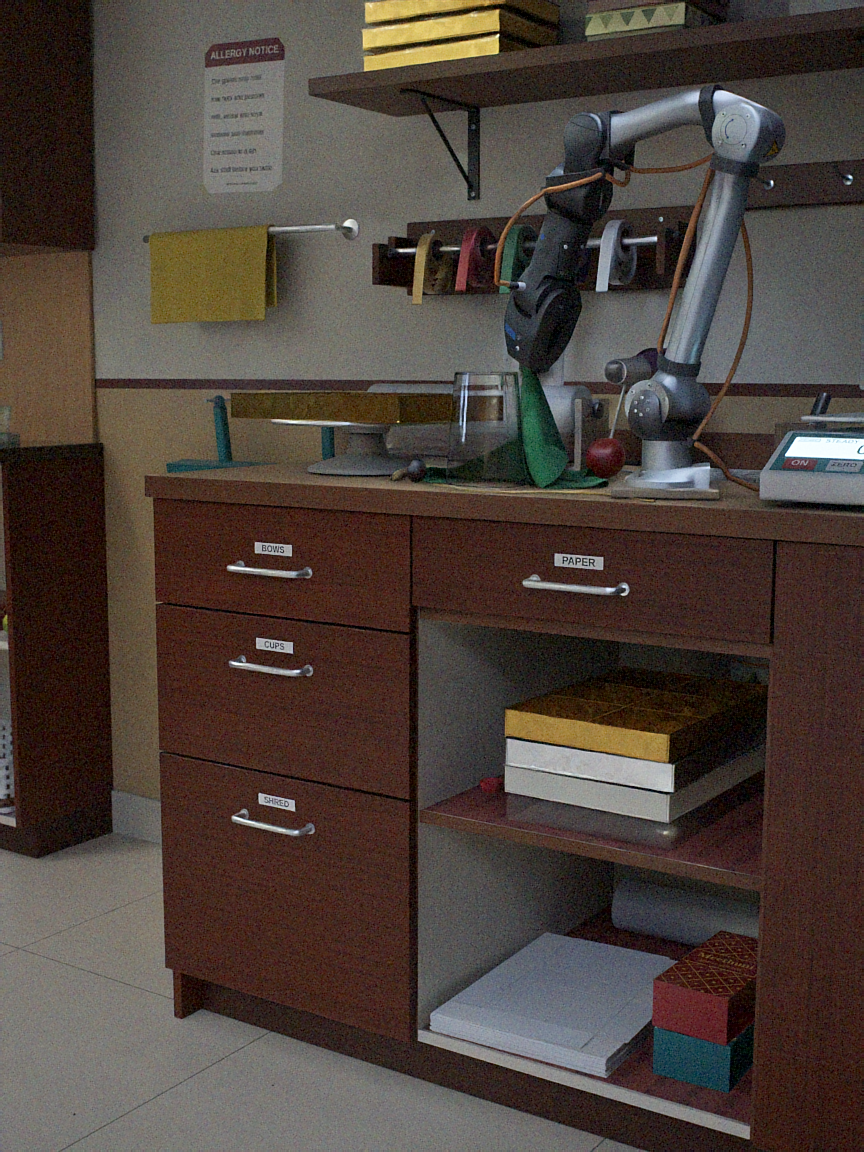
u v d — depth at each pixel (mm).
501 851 2292
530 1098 2093
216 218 3004
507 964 2296
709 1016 1938
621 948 2355
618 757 1927
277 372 2962
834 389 2336
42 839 3198
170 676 2296
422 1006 2133
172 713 2303
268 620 2170
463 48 2366
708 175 1817
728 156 1759
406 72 2395
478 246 2546
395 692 2056
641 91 2459
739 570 1751
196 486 2198
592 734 1944
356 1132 2044
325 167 2838
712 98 1796
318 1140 2022
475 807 2097
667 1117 1972
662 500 1834
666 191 2455
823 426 2018
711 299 1826
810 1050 1770
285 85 2868
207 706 2259
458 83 2403
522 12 2385
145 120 3082
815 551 1696
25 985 2529
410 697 2046
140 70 3074
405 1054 2211
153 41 3045
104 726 3329
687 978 1984
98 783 3327
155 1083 2182
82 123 3128
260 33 2888
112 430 3239
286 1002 2240
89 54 3128
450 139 2675
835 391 2336
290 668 2157
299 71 2846
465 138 2658
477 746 2205
